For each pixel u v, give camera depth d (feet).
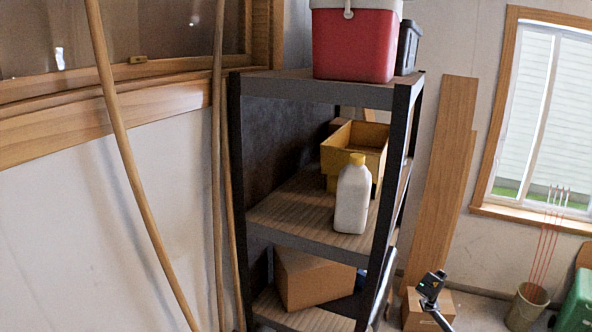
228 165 2.864
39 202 1.437
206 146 2.777
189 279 2.851
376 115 7.455
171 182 2.443
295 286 3.511
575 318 4.793
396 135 2.131
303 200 3.563
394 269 4.683
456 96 6.323
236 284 3.296
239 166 2.904
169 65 2.406
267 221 3.114
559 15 4.685
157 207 2.339
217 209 2.830
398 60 3.195
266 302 3.824
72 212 1.650
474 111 6.318
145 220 1.994
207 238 3.029
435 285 2.545
